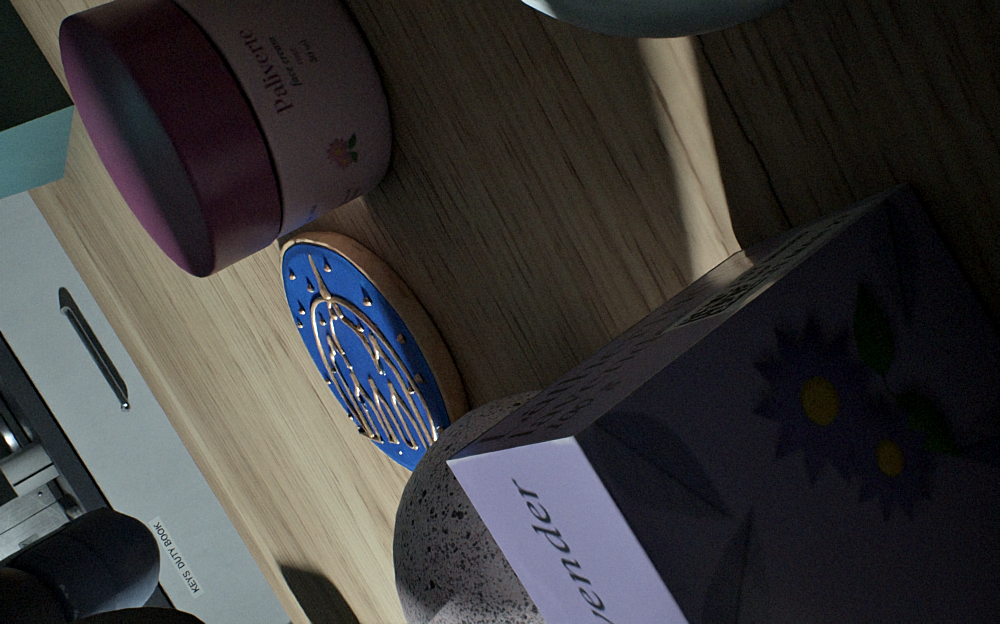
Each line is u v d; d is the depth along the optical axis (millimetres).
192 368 499
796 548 96
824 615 95
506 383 228
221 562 1363
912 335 110
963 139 109
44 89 408
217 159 181
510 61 165
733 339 99
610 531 92
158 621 91
